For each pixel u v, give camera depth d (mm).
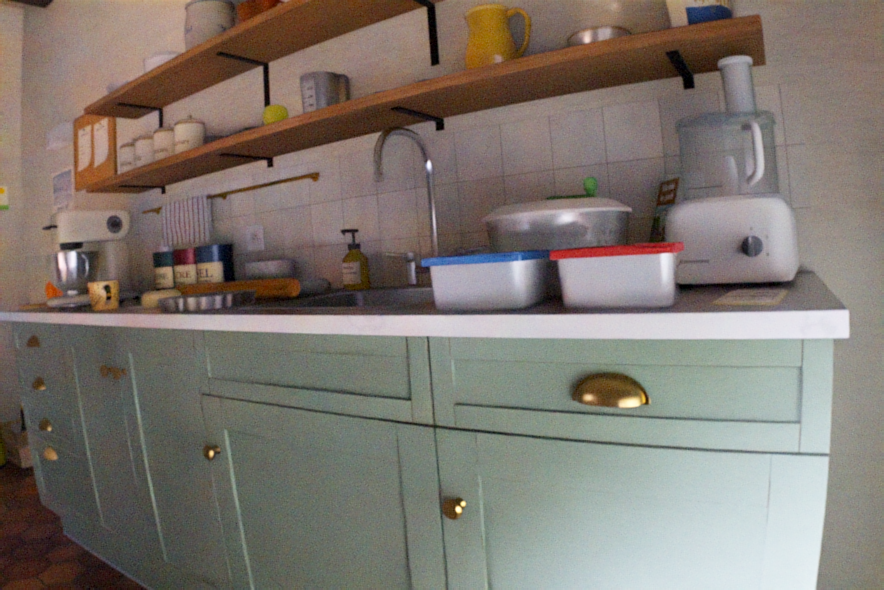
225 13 1751
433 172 1438
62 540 1896
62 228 1852
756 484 635
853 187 1005
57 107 2727
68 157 2668
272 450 1096
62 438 1684
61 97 2695
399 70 1548
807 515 602
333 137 1609
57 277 1843
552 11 1305
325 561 1051
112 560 1722
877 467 1010
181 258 1854
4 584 1557
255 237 1904
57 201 2764
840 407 1049
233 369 1135
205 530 1250
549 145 1339
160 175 1914
